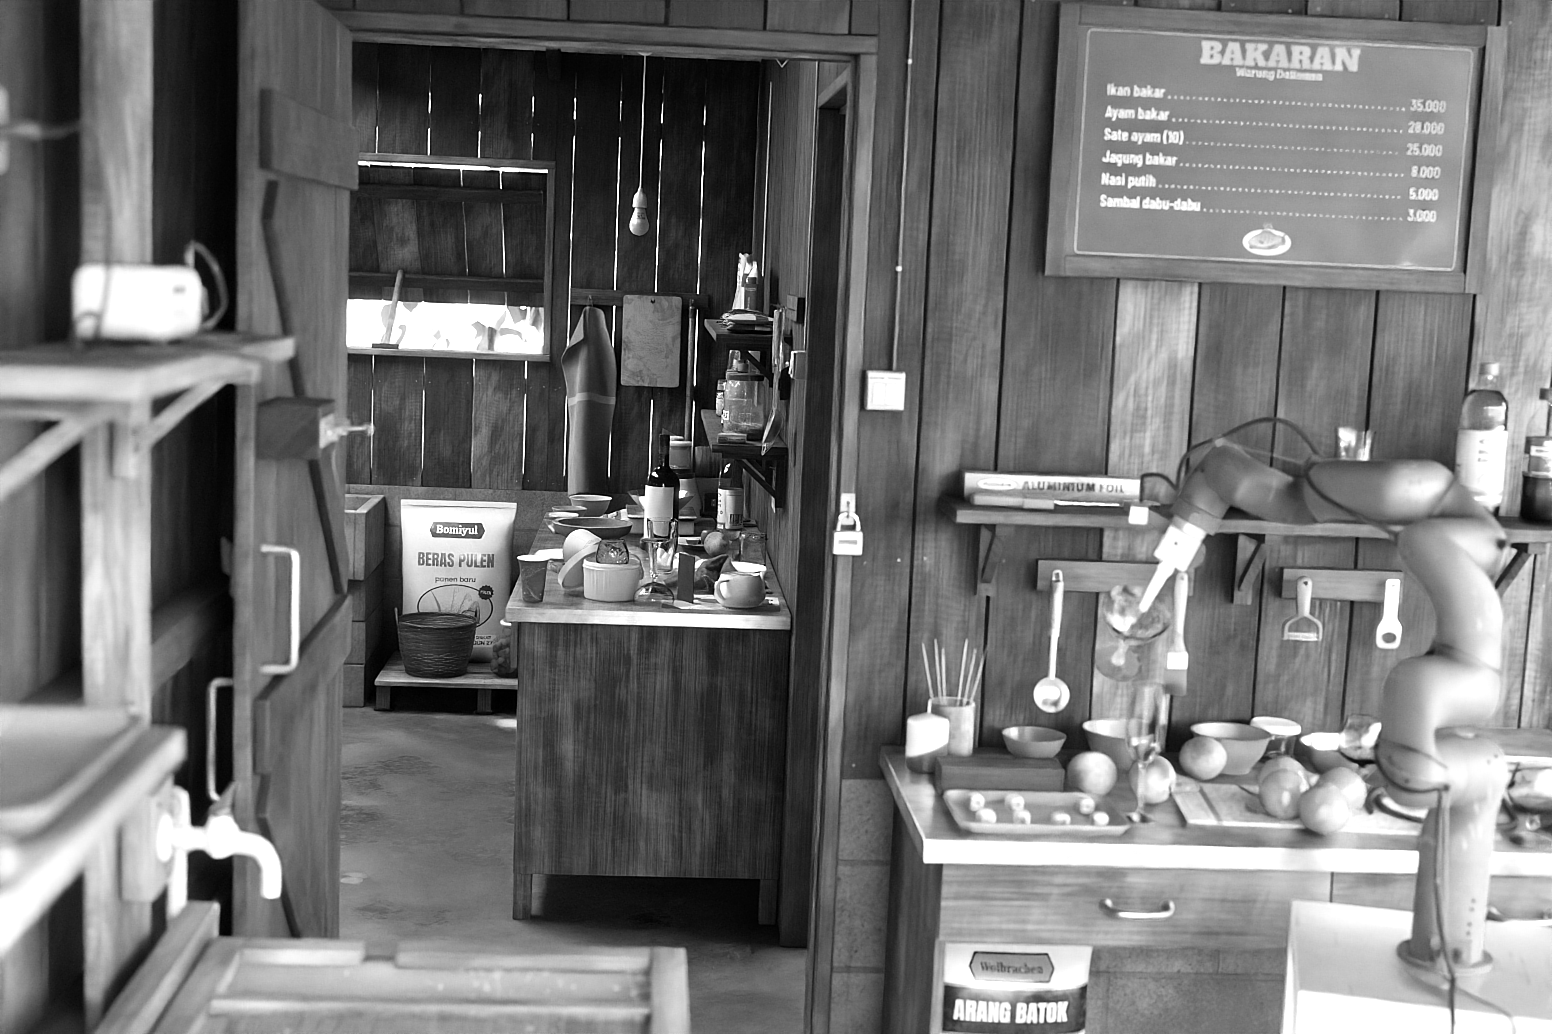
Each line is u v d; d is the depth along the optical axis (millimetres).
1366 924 2811
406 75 7271
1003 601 3479
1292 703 3537
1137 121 3367
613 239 7398
